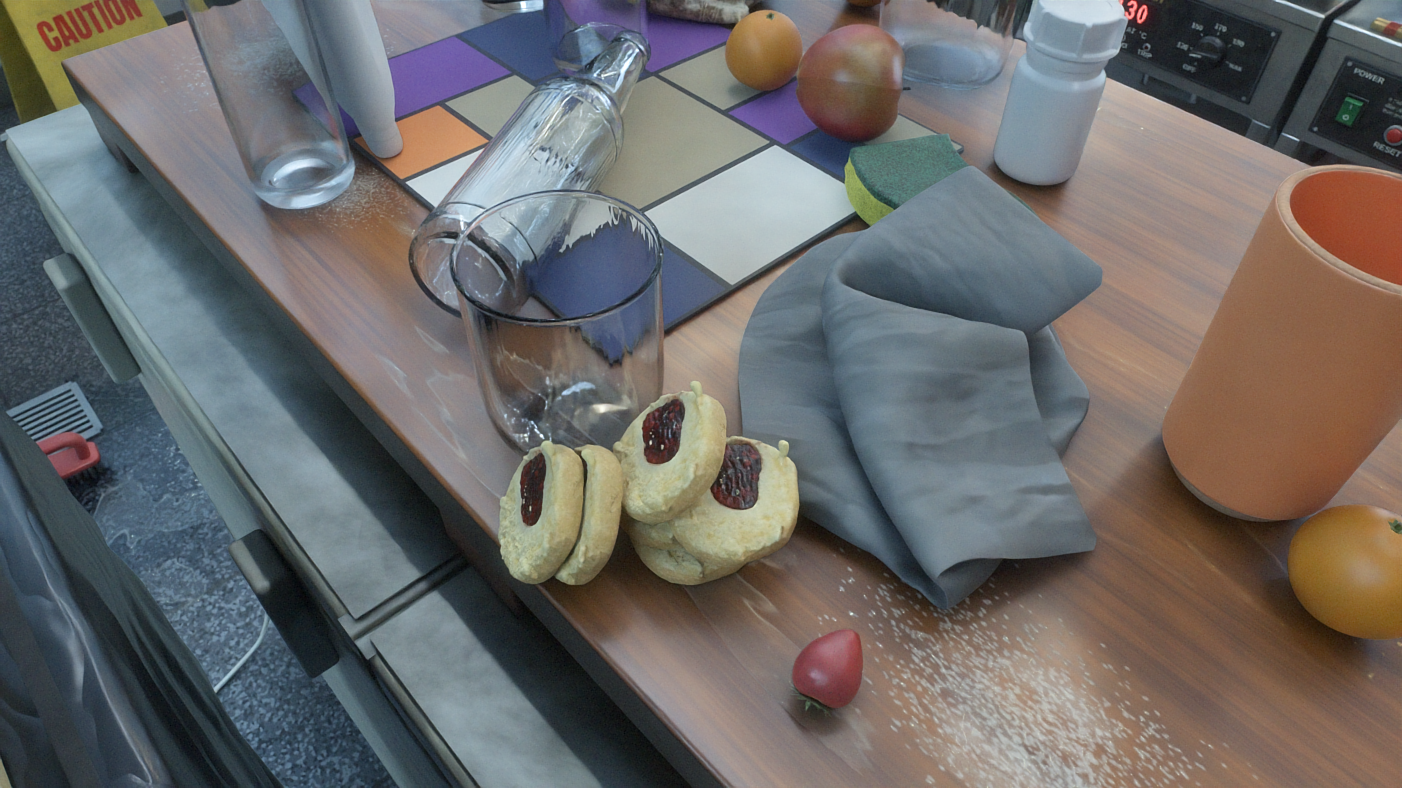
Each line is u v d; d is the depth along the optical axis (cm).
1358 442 34.5
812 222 53.4
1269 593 37.4
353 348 46.1
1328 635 36.1
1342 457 35.2
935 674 34.8
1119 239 53.5
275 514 48.0
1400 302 29.7
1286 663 35.3
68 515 38.3
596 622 36.0
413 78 64.0
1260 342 34.0
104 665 28.3
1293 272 31.8
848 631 33.1
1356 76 145.1
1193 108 196.3
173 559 133.8
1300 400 33.8
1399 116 143.2
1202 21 158.6
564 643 38.3
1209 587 37.6
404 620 43.6
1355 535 33.7
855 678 32.5
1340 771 32.4
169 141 58.8
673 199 54.7
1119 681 34.7
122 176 67.9
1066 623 36.4
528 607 39.9
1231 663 35.3
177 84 63.7
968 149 59.7
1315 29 145.5
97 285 64.2
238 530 87.3
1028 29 52.4
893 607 36.7
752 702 33.9
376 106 54.2
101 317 72.1
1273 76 154.7
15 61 165.3
